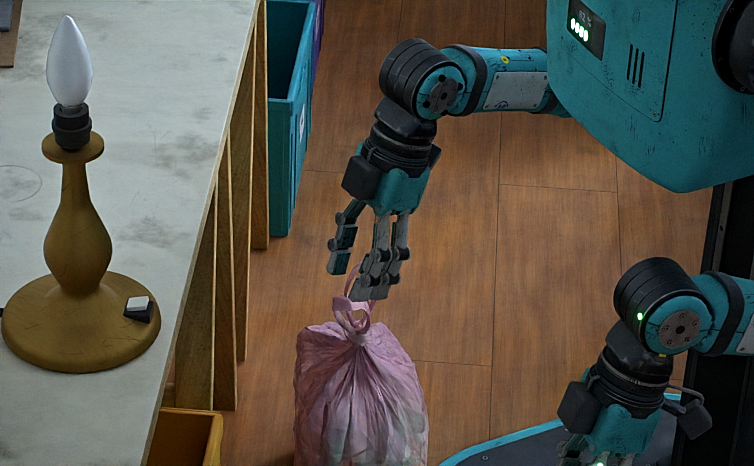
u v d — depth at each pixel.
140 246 1.840
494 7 3.850
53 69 1.589
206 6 2.213
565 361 2.973
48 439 1.619
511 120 3.518
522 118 3.525
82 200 1.660
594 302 3.094
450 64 2.052
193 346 2.495
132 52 2.125
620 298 1.774
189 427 2.468
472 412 2.869
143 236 1.853
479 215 3.274
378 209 2.099
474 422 2.851
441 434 2.827
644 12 1.814
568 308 3.079
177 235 1.857
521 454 2.394
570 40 1.937
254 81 2.777
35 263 1.812
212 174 1.943
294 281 3.107
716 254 2.152
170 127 2.008
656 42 1.813
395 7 3.834
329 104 3.537
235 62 2.117
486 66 2.092
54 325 1.702
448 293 3.098
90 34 2.153
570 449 1.868
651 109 1.846
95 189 1.913
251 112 2.781
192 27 2.174
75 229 1.665
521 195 3.327
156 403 1.666
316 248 3.181
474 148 3.439
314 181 3.336
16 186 1.912
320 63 3.652
